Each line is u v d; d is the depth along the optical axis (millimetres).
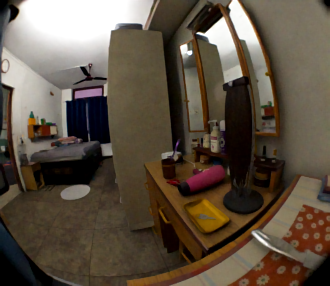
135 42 946
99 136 4006
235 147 299
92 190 1822
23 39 658
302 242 53
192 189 434
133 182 985
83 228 901
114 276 424
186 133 1166
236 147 303
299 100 270
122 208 1383
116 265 539
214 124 654
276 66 331
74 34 1302
